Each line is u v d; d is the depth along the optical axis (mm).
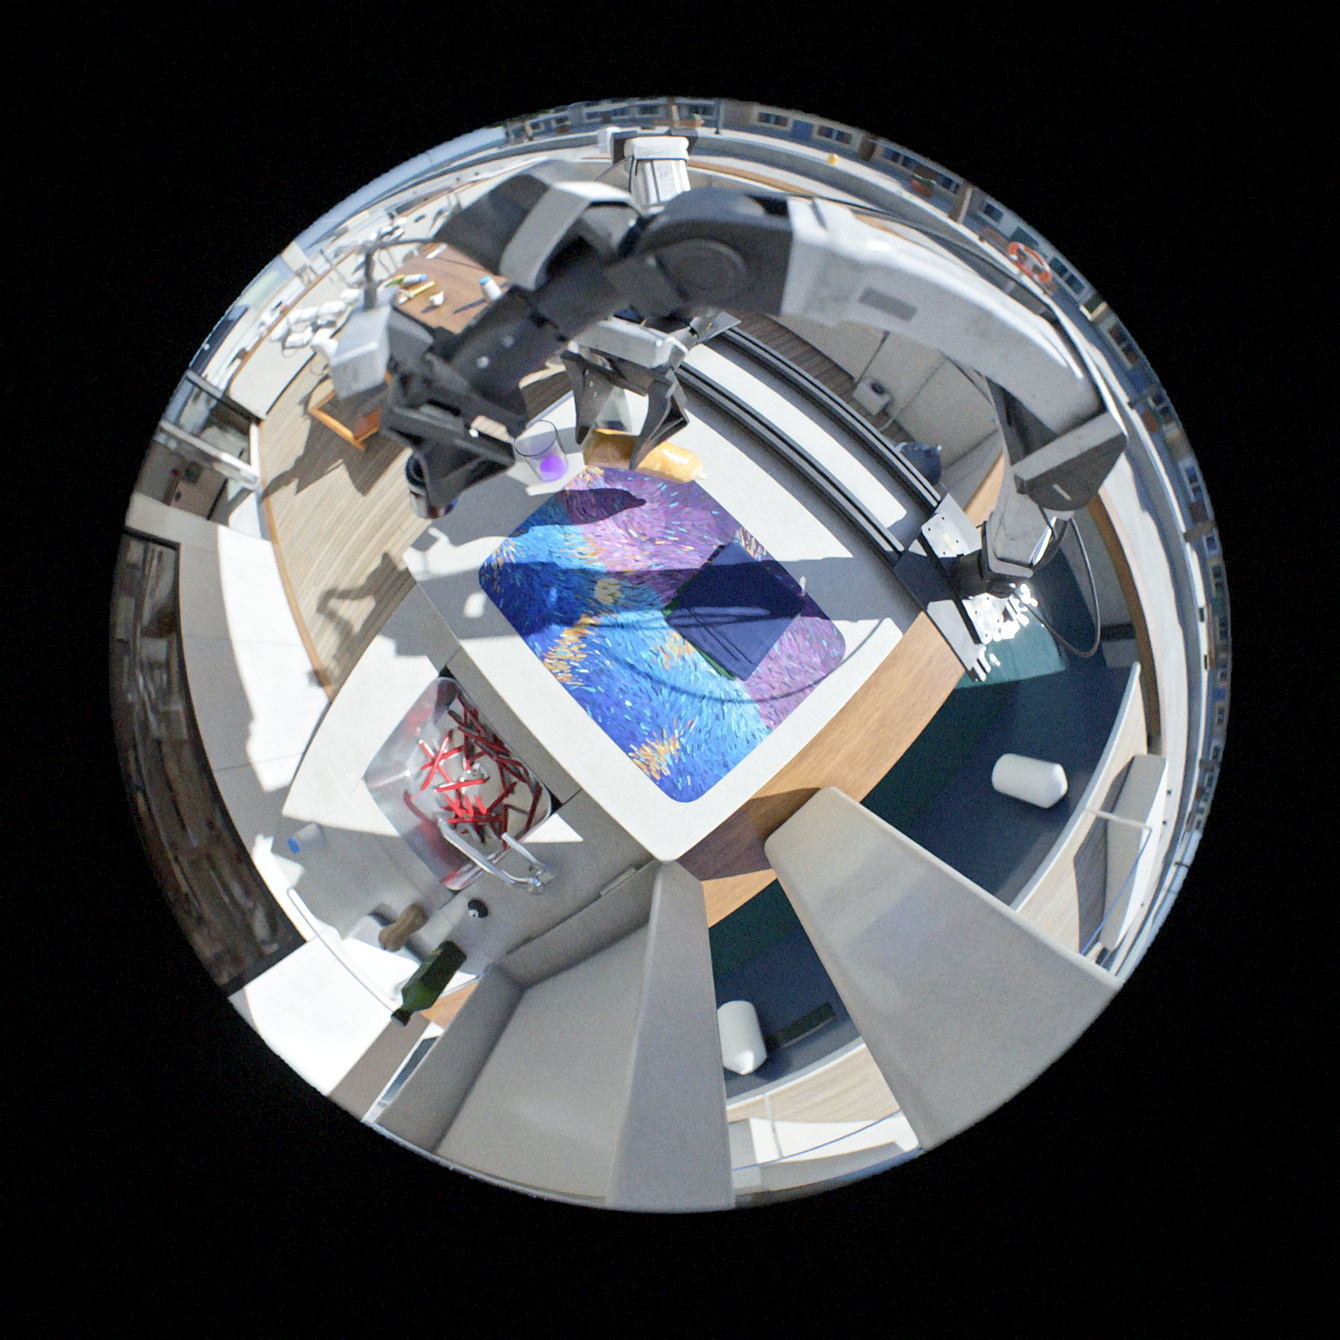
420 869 592
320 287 876
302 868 586
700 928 426
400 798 674
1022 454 156
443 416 159
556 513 511
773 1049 1255
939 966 193
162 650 1415
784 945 2268
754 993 1893
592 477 513
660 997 245
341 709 603
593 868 595
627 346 231
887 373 1303
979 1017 109
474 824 723
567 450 517
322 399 973
